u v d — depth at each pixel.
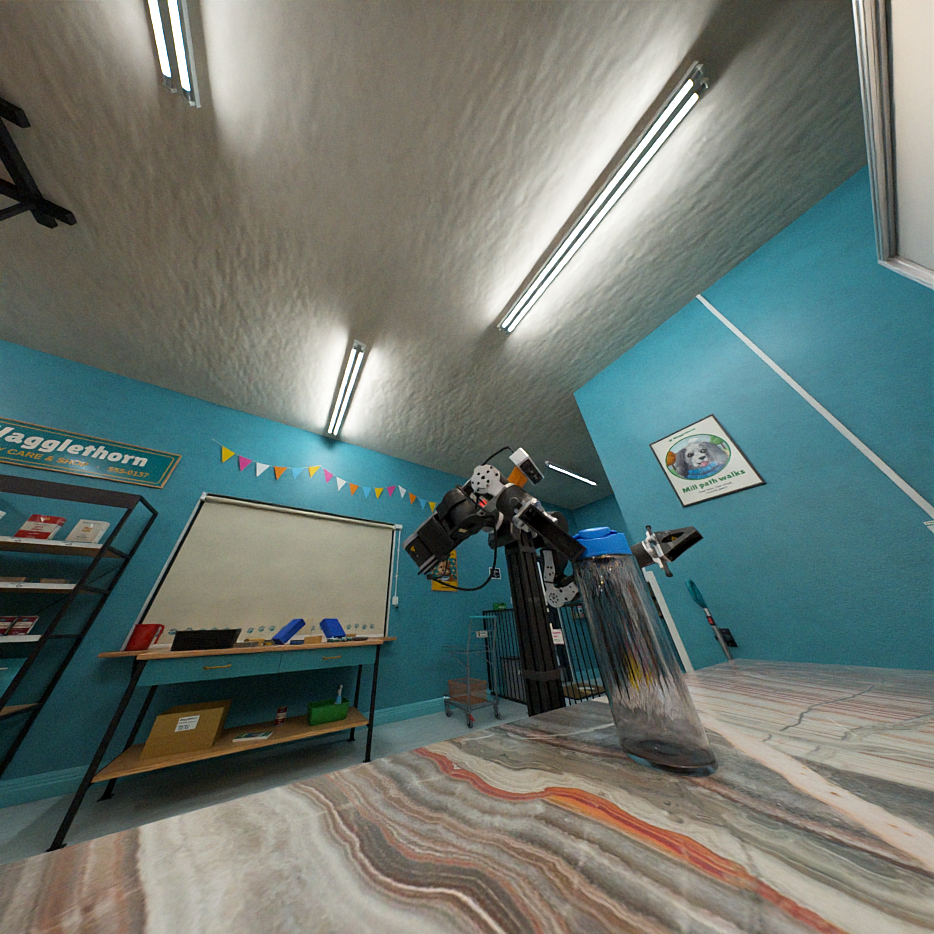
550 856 0.139
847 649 1.268
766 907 0.112
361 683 2.657
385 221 1.758
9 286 2.027
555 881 0.126
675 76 1.315
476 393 3.098
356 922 0.111
